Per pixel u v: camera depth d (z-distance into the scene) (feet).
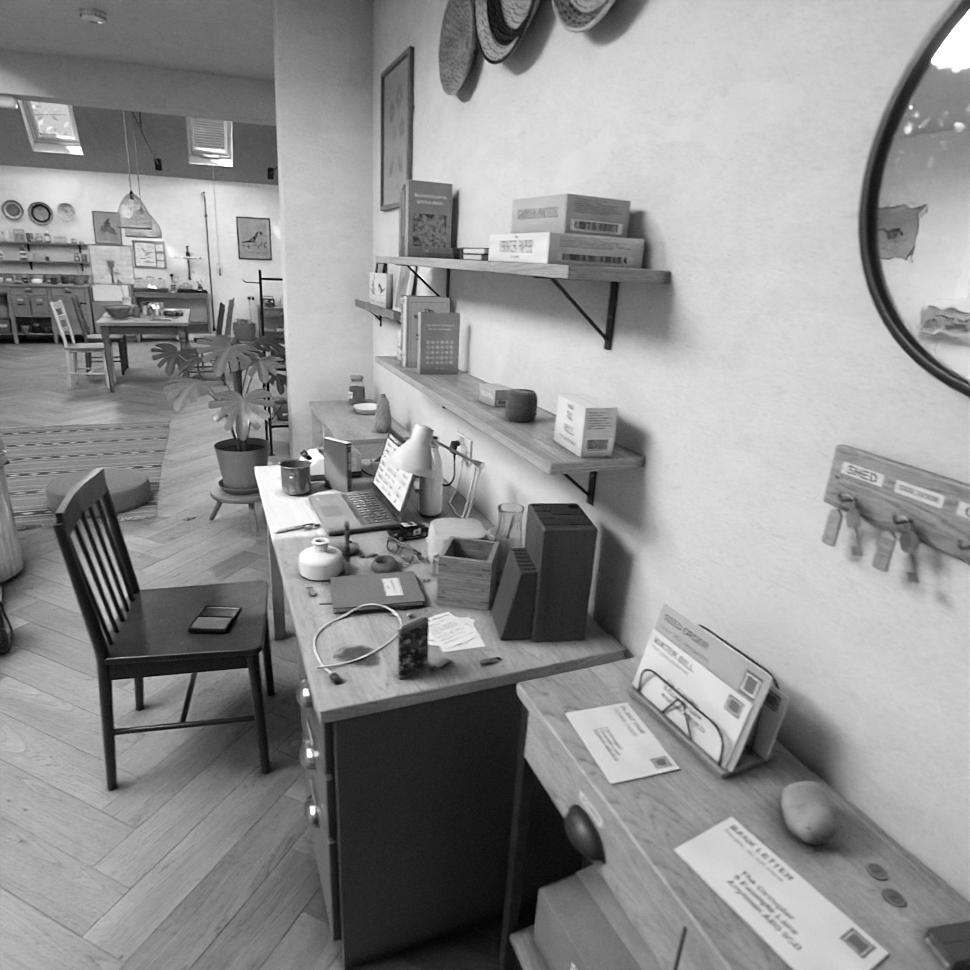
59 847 5.531
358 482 7.694
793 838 2.774
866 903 2.485
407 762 4.278
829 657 3.109
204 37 11.339
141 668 5.835
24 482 13.867
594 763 3.158
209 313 35.909
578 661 4.477
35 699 7.331
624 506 4.608
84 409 20.291
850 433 2.910
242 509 13.108
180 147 33.076
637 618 4.570
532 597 4.549
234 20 10.433
